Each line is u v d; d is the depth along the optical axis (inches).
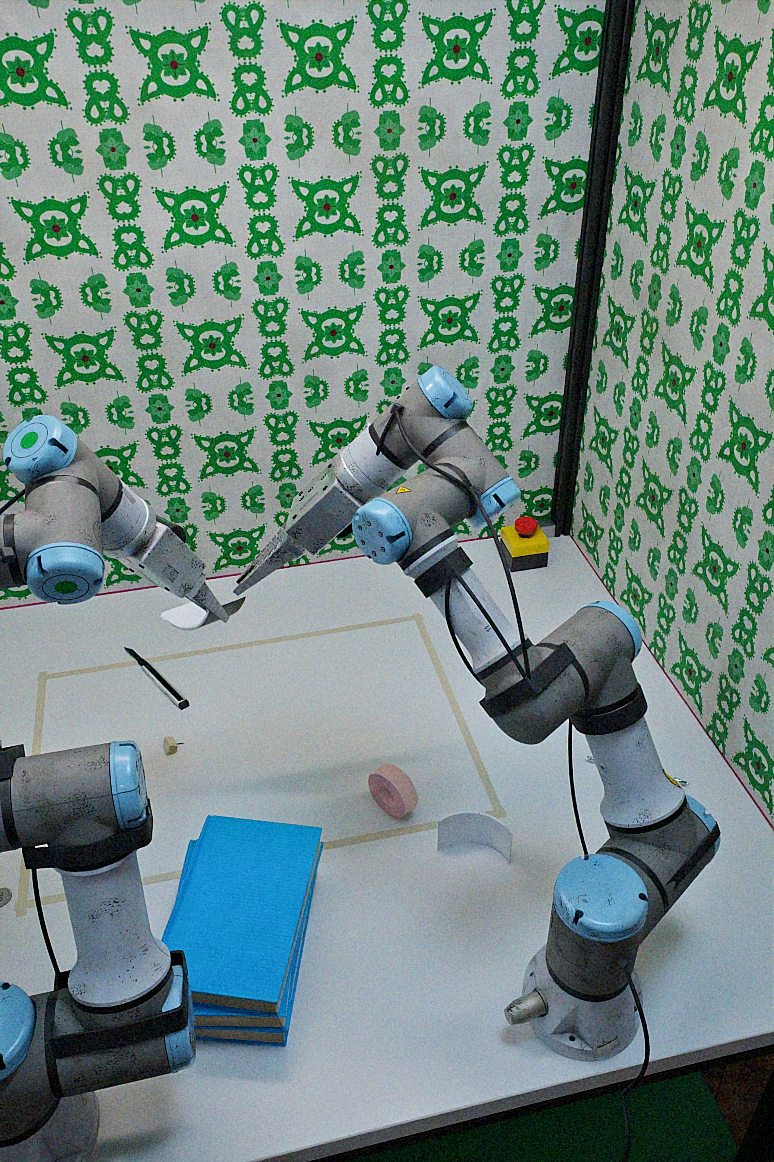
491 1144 58.25
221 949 40.32
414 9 49.36
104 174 50.55
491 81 52.18
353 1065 39.94
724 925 44.85
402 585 66.11
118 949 32.87
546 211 57.08
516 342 61.67
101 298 54.20
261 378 59.16
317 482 42.28
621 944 36.35
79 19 46.42
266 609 64.23
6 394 56.19
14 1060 32.59
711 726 53.88
